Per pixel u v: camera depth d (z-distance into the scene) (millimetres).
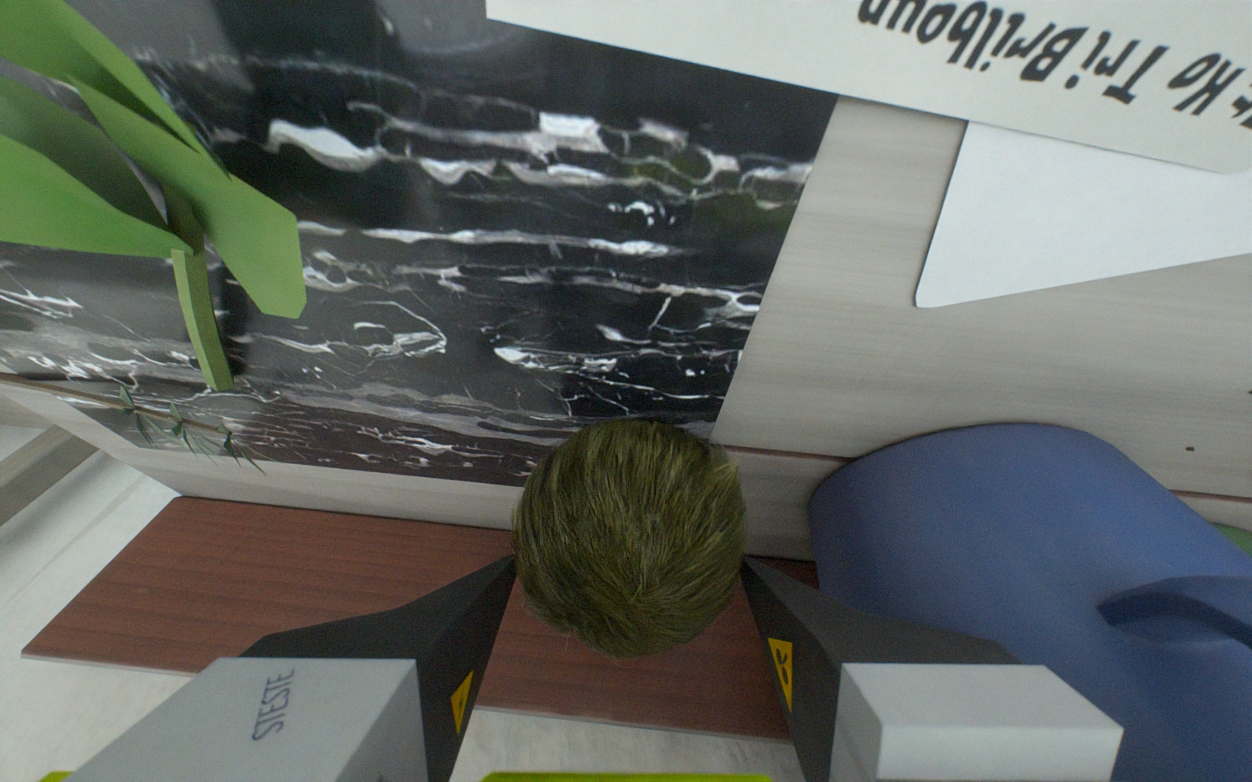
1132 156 71
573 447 121
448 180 85
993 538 104
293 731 55
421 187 86
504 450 168
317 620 199
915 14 60
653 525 96
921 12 60
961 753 57
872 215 84
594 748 189
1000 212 80
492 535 235
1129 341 102
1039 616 90
